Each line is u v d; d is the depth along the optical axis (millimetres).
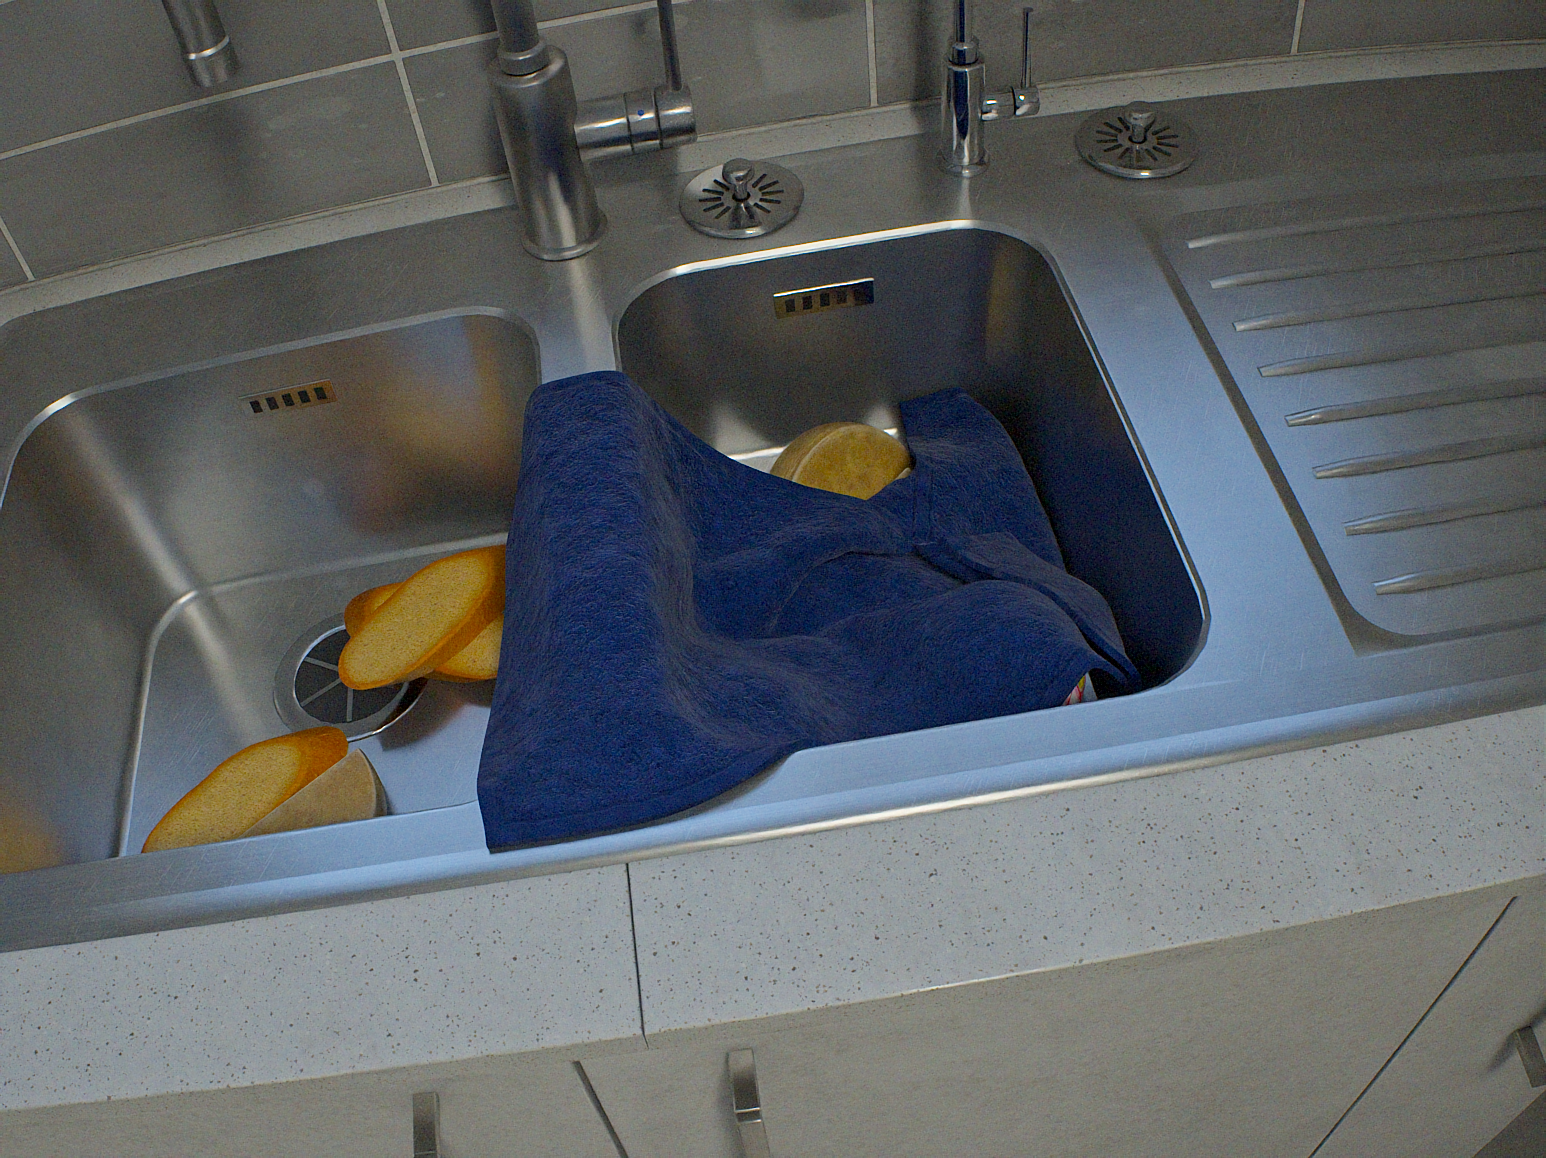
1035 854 582
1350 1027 708
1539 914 619
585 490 736
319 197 936
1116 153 841
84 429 893
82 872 654
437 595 922
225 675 966
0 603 808
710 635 791
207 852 649
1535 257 755
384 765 899
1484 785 562
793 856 601
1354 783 575
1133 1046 689
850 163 881
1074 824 587
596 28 854
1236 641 624
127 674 956
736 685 706
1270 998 658
